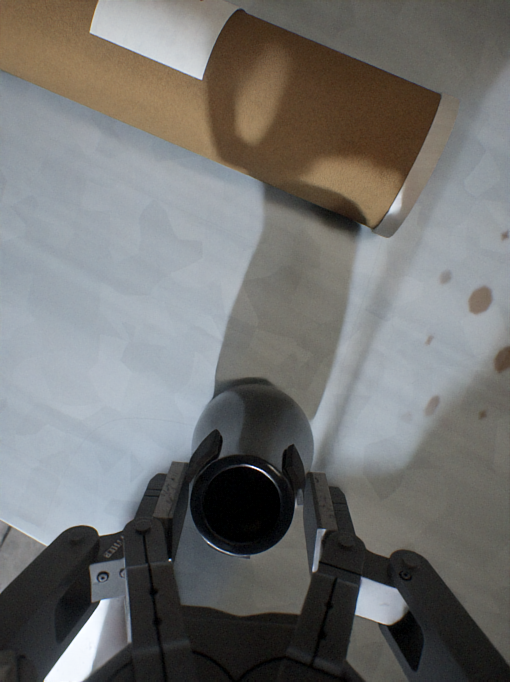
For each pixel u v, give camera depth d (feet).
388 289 0.831
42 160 0.852
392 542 0.863
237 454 0.531
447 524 0.855
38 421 0.887
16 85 0.845
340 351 0.844
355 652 0.882
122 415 0.876
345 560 0.456
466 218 0.815
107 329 0.867
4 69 0.739
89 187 0.850
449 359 0.833
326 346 0.845
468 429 0.840
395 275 0.829
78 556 0.438
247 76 0.621
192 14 0.621
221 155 0.705
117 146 0.842
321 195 0.693
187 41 0.618
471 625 0.393
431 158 0.612
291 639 0.373
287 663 0.324
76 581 0.452
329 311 0.840
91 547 0.450
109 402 0.876
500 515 0.848
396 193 0.644
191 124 0.672
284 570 0.879
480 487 0.846
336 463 0.859
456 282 0.823
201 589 0.891
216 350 0.857
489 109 0.800
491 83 0.797
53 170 0.852
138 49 0.627
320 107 0.618
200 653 0.356
